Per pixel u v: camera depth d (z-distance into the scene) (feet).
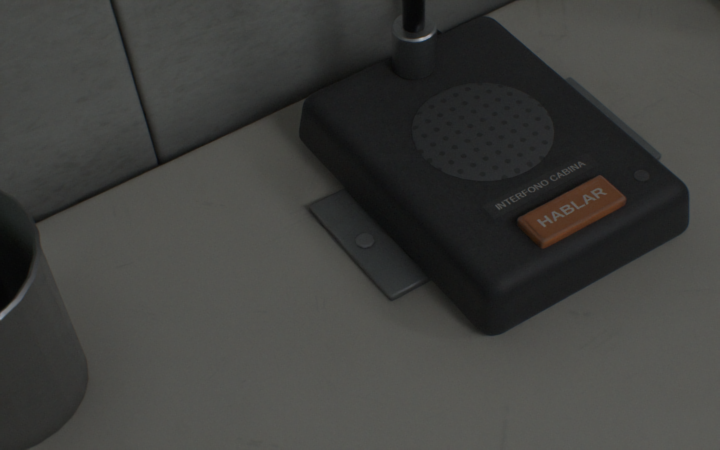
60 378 1.482
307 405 1.563
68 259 1.710
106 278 1.689
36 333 1.379
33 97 1.645
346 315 1.642
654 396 1.556
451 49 1.775
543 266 1.553
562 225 1.562
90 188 1.845
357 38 1.929
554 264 1.558
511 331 1.619
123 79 1.713
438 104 1.707
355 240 1.697
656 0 1.981
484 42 1.781
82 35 1.612
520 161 1.642
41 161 1.744
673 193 1.613
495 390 1.568
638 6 1.974
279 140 1.828
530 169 1.638
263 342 1.621
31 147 1.713
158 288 1.677
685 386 1.563
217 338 1.626
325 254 1.702
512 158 1.645
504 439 1.526
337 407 1.560
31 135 1.696
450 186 1.625
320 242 1.715
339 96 1.727
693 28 1.941
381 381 1.580
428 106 1.705
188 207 1.759
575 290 1.621
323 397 1.569
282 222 1.737
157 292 1.673
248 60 1.827
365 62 1.986
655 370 1.578
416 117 1.696
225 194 1.771
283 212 1.748
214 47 1.766
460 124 1.684
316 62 1.918
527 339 1.611
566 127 1.680
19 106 1.643
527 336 1.614
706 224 1.713
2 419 1.448
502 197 1.610
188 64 1.763
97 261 1.707
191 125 1.865
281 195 1.766
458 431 1.535
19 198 1.776
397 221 1.649
